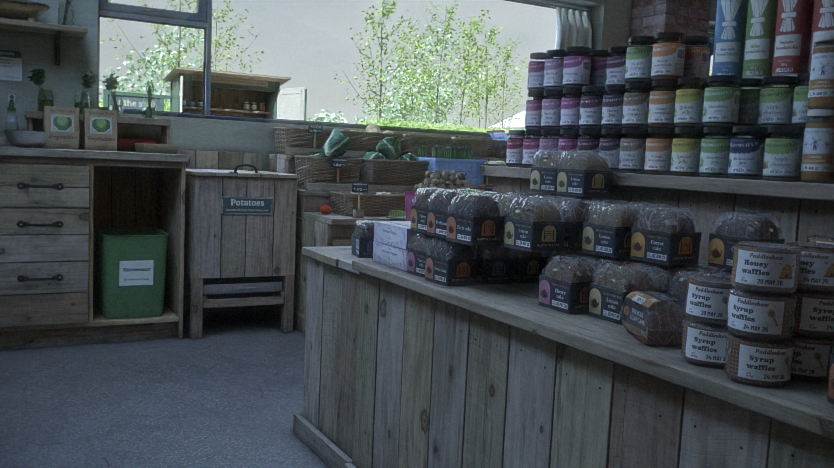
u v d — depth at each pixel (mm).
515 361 1517
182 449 2407
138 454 2353
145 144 3685
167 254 4014
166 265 4038
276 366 3388
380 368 2041
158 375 3175
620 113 1868
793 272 1032
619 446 1268
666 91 1730
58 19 3818
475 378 1641
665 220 1463
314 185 4019
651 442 1206
